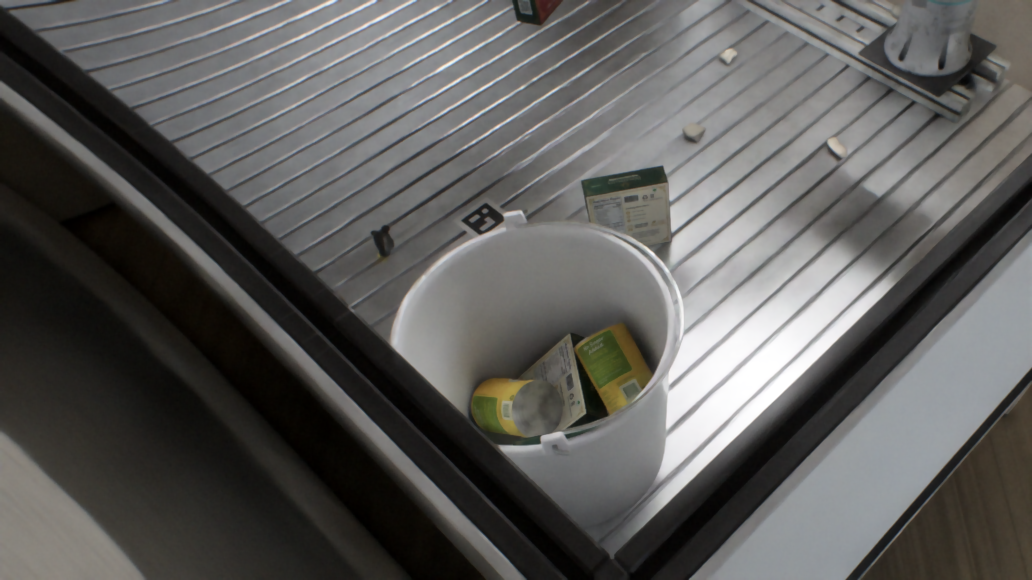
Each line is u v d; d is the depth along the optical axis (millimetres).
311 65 1454
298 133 1363
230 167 1320
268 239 384
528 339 1024
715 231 1241
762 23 1513
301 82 1437
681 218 1255
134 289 2144
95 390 601
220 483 679
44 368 550
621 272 895
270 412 2028
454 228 1249
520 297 957
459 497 312
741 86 1418
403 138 1361
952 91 1349
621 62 1456
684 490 312
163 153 412
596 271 919
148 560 367
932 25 1290
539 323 1007
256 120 1378
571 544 301
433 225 1262
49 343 638
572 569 303
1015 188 396
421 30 1508
